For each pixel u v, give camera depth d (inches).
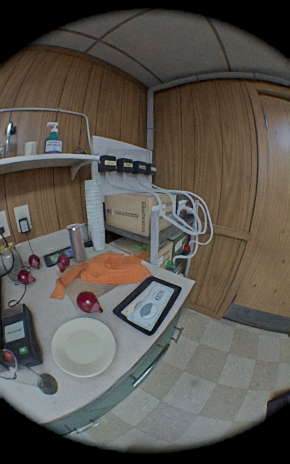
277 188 21.31
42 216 19.47
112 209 25.03
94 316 10.57
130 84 23.73
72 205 24.40
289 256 22.07
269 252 26.34
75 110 17.16
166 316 11.06
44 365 4.22
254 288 30.80
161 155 37.59
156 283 15.59
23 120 9.94
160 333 9.27
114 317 10.77
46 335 7.06
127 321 10.28
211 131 26.12
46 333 7.26
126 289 14.70
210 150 28.40
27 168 14.12
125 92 24.06
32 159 11.10
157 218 18.30
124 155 28.64
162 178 40.01
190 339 33.82
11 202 13.76
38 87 7.87
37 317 8.52
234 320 37.11
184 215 32.89
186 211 33.57
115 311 11.29
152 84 26.77
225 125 23.15
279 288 24.80
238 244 30.87
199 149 30.09
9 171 11.51
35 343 5.46
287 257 22.55
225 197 30.09
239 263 31.69
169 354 29.16
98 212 21.07
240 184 26.58
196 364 24.39
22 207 15.67
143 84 26.74
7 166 9.20
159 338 9.08
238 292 34.72
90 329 8.78
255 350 22.02
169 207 25.02
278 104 10.72
